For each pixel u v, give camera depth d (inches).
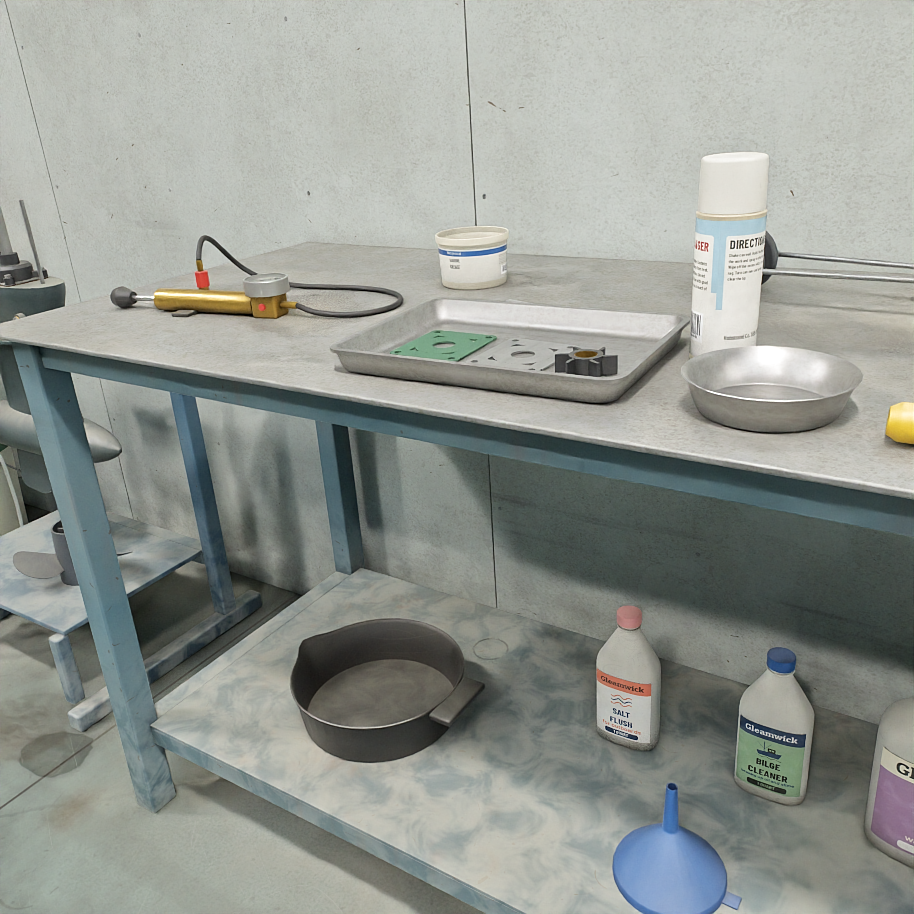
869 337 37.61
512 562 70.67
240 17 65.39
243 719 60.38
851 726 56.15
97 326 48.25
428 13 57.08
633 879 45.53
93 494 53.70
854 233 48.20
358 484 77.17
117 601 56.56
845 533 54.72
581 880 46.84
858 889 45.47
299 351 41.33
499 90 56.34
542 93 54.86
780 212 49.85
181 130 72.94
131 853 59.50
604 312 40.05
